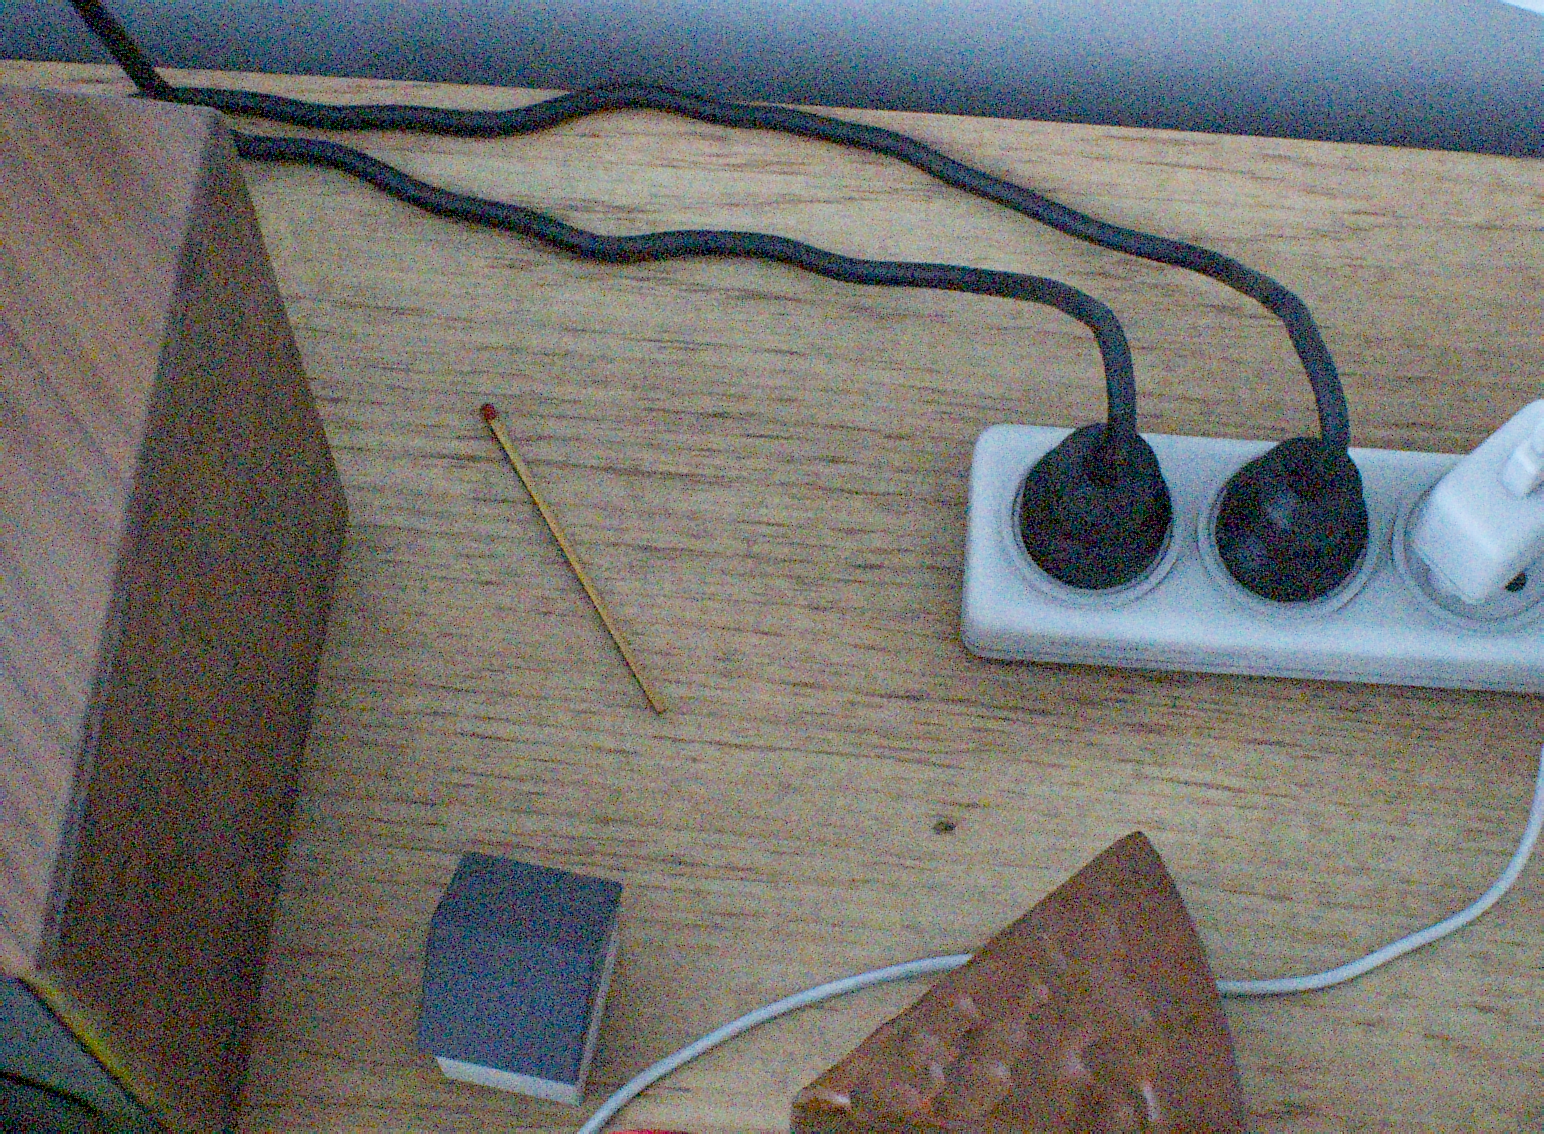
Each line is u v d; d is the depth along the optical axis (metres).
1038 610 0.916
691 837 0.935
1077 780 0.941
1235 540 0.903
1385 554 0.921
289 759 0.911
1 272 0.713
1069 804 0.939
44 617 0.691
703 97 0.994
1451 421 0.973
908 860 0.934
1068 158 0.996
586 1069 0.907
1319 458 0.851
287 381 0.836
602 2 0.994
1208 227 0.990
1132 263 0.986
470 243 0.987
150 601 0.716
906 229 0.989
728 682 0.948
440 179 0.992
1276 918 0.930
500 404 0.972
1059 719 0.946
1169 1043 0.853
